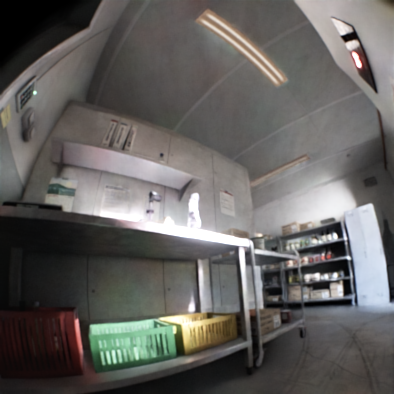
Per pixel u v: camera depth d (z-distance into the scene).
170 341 0.785
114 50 0.658
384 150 2.046
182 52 0.932
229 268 1.775
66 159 0.746
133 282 1.103
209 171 1.791
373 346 1.010
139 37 0.622
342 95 1.412
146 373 0.593
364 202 3.027
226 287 1.706
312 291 3.486
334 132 2.139
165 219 0.857
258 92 1.556
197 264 1.433
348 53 0.283
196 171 1.659
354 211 2.834
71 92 0.638
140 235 0.730
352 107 1.566
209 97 1.598
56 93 0.438
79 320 0.796
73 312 0.510
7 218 0.279
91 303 0.874
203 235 0.899
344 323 1.842
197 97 1.574
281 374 0.960
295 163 2.977
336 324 1.881
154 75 1.137
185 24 0.610
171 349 0.779
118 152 0.880
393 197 2.426
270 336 1.201
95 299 0.898
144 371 0.610
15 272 0.497
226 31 0.722
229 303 1.699
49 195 0.709
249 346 1.039
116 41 0.565
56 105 0.535
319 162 2.985
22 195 0.572
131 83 1.145
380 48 0.120
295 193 4.226
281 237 4.004
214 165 1.863
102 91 1.090
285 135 2.331
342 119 1.836
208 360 0.815
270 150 2.706
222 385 0.897
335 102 1.553
